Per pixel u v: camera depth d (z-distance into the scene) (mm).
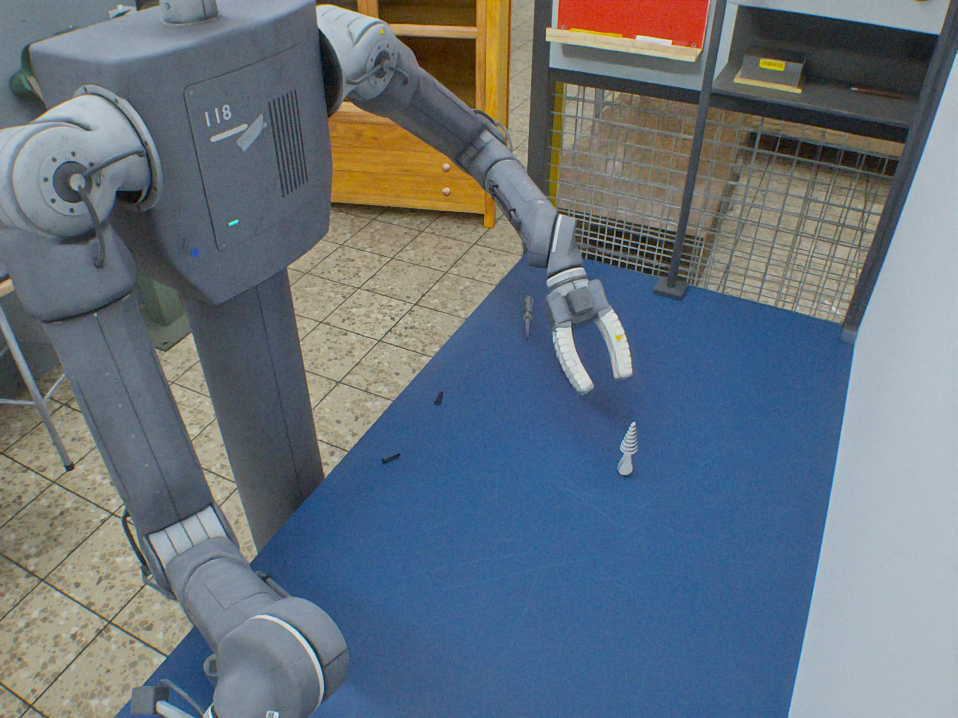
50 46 729
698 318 1486
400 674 893
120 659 1637
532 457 1184
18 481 2063
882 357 1021
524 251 2236
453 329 2652
